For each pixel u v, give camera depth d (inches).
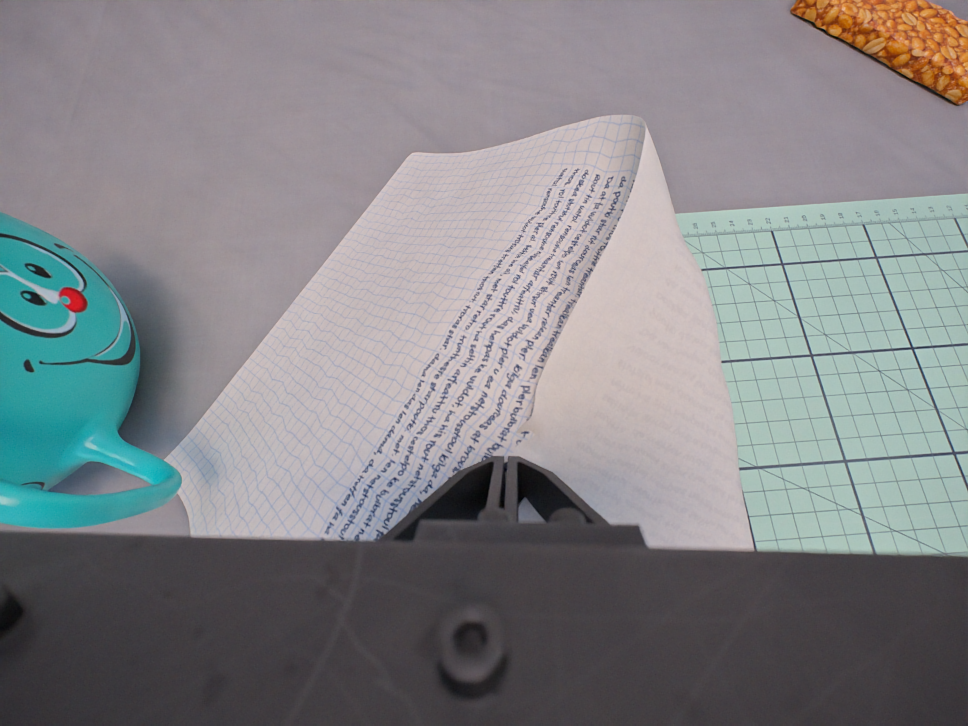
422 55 9.46
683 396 4.10
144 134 8.90
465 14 9.83
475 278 5.06
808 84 9.03
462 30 9.67
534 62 9.34
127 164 8.67
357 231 7.95
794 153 8.50
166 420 7.05
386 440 4.42
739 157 8.49
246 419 6.46
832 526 6.32
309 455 4.96
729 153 8.52
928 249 7.69
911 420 6.77
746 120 8.77
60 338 4.98
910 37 8.65
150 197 8.41
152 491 4.70
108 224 8.24
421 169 8.13
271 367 6.86
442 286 5.34
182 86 9.29
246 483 5.39
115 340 5.73
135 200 8.40
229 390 7.09
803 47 9.35
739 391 6.95
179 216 8.27
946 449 6.63
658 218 3.98
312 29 9.76
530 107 8.96
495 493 2.92
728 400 4.29
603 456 4.17
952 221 7.86
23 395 4.65
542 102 9.00
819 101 8.89
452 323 4.71
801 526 6.32
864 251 7.70
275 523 4.61
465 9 9.88
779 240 7.79
